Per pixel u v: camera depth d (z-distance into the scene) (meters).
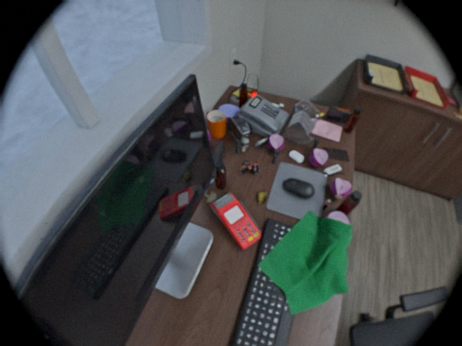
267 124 0.904
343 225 0.631
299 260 0.624
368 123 1.377
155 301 0.575
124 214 0.343
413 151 1.387
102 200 0.292
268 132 0.928
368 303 1.187
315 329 0.532
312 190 0.749
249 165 0.844
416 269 1.286
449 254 1.323
